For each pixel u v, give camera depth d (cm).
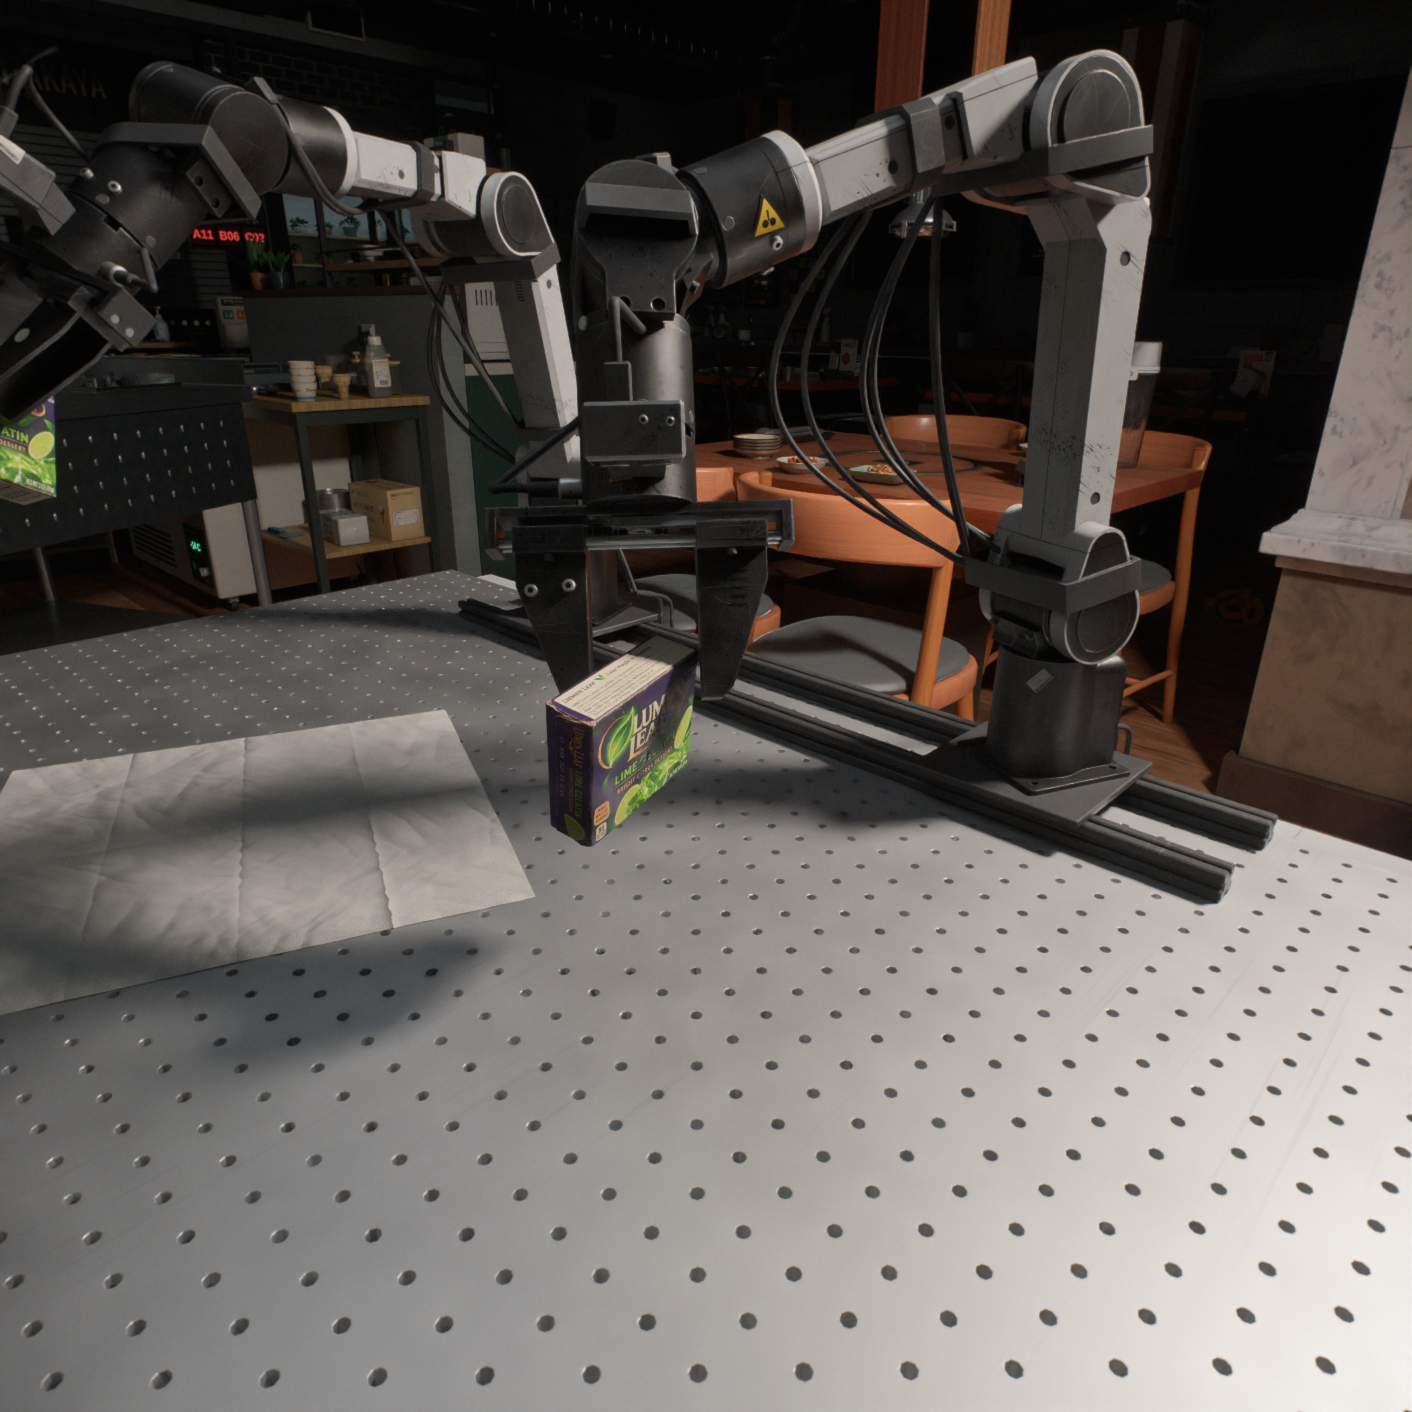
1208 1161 40.5
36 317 53.6
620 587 227.9
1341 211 503.5
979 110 49.1
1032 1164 40.3
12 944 53.5
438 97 973.0
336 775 73.5
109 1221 37.3
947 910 57.6
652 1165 40.1
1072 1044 47.0
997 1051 46.5
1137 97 50.3
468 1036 47.1
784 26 505.9
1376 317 186.4
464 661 98.4
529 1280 35.2
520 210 79.3
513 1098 43.4
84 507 244.5
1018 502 179.0
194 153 56.5
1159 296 581.2
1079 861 63.0
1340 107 492.6
